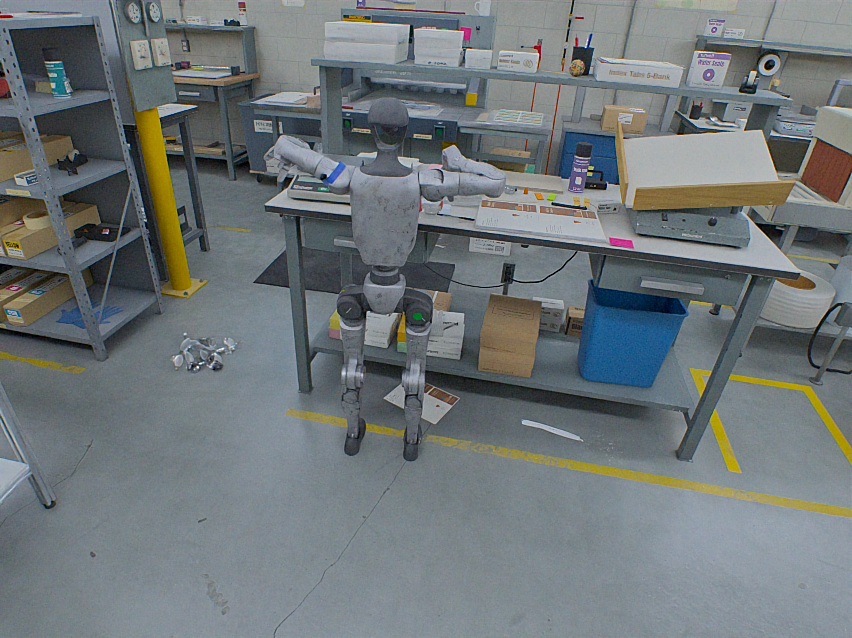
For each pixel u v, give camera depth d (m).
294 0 4.636
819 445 2.224
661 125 4.138
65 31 2.200
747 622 1.546
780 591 1.636
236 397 2.321
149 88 2.497
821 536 1.821
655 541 1.783
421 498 1.900
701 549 1.762
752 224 1.948
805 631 1.525
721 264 1.638
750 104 3.922
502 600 1.582
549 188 2.151
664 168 1.812
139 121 2.584
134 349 2.588
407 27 2.108
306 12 4.669
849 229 2.330
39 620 1.451
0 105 1.949
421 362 1.905
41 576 1.563
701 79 1.902
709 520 1.867
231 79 4.551
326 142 2.273
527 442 2.169
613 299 2.236
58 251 2.324
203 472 1.950
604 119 4.011
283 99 3.625
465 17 3.477
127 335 2.689
